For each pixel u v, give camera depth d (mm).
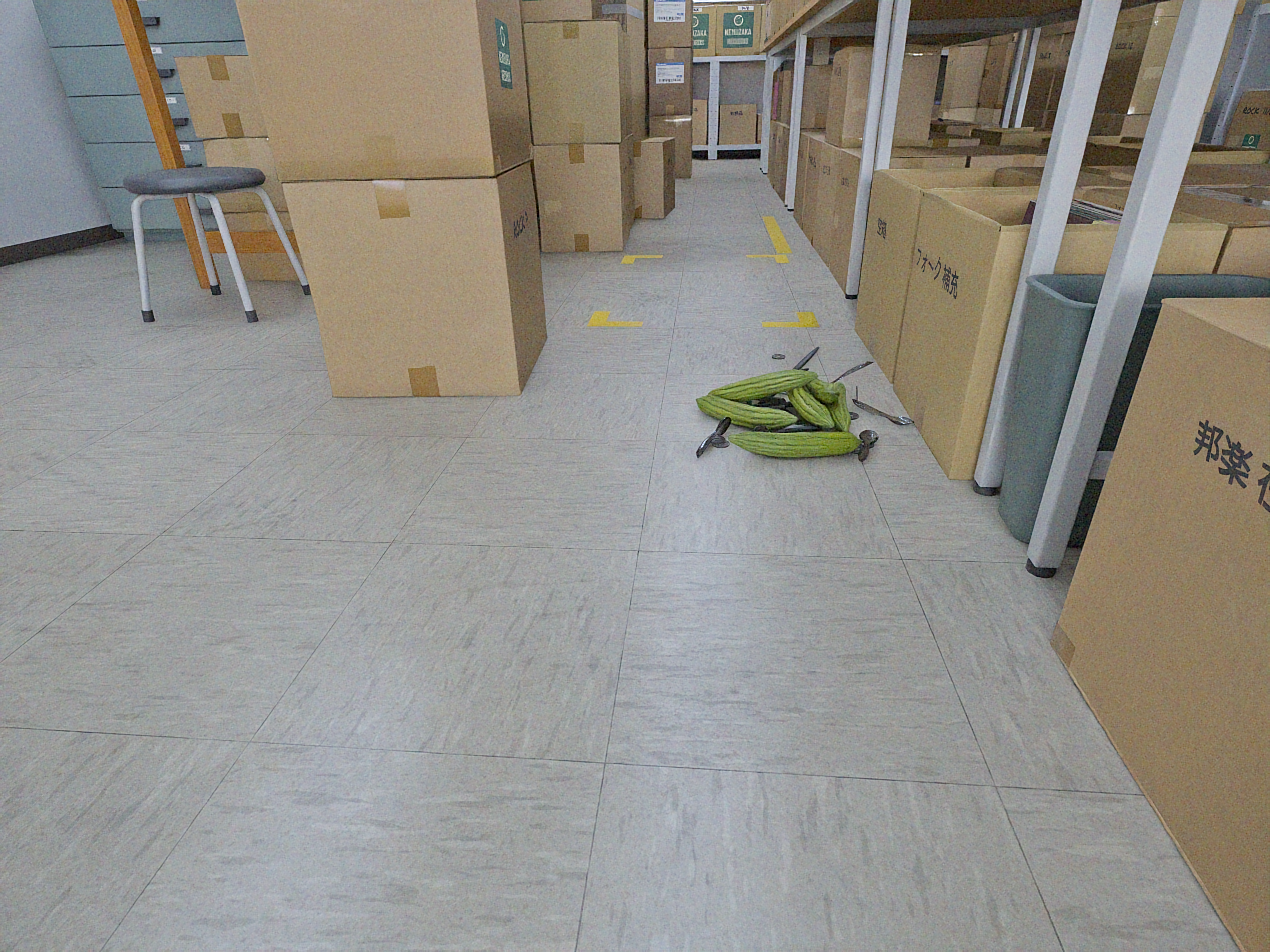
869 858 494
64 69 2575
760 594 758
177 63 1911
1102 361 657
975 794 537
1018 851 496
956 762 563
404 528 892
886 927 453
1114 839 503
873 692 631
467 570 809
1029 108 4089
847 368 1373
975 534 851
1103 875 480
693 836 512
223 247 2047
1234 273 818
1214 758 462
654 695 633
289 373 1419
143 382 1391
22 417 1245
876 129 1644
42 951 452
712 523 886
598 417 1189
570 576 794
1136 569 548
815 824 518
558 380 1350
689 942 448
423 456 1072
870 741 583
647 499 943
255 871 496
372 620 734
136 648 704
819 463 1023
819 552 825
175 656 692
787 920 458
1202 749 473
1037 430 767
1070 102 717
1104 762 560
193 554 850
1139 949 438
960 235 946
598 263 2301
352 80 1046
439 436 1135
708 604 745
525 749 584
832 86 2179
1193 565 484
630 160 2821
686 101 4419
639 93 3092
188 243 2042
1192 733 483
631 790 547
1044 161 1678
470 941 451
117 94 2599
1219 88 3326
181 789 557
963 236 935
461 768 568
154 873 496
